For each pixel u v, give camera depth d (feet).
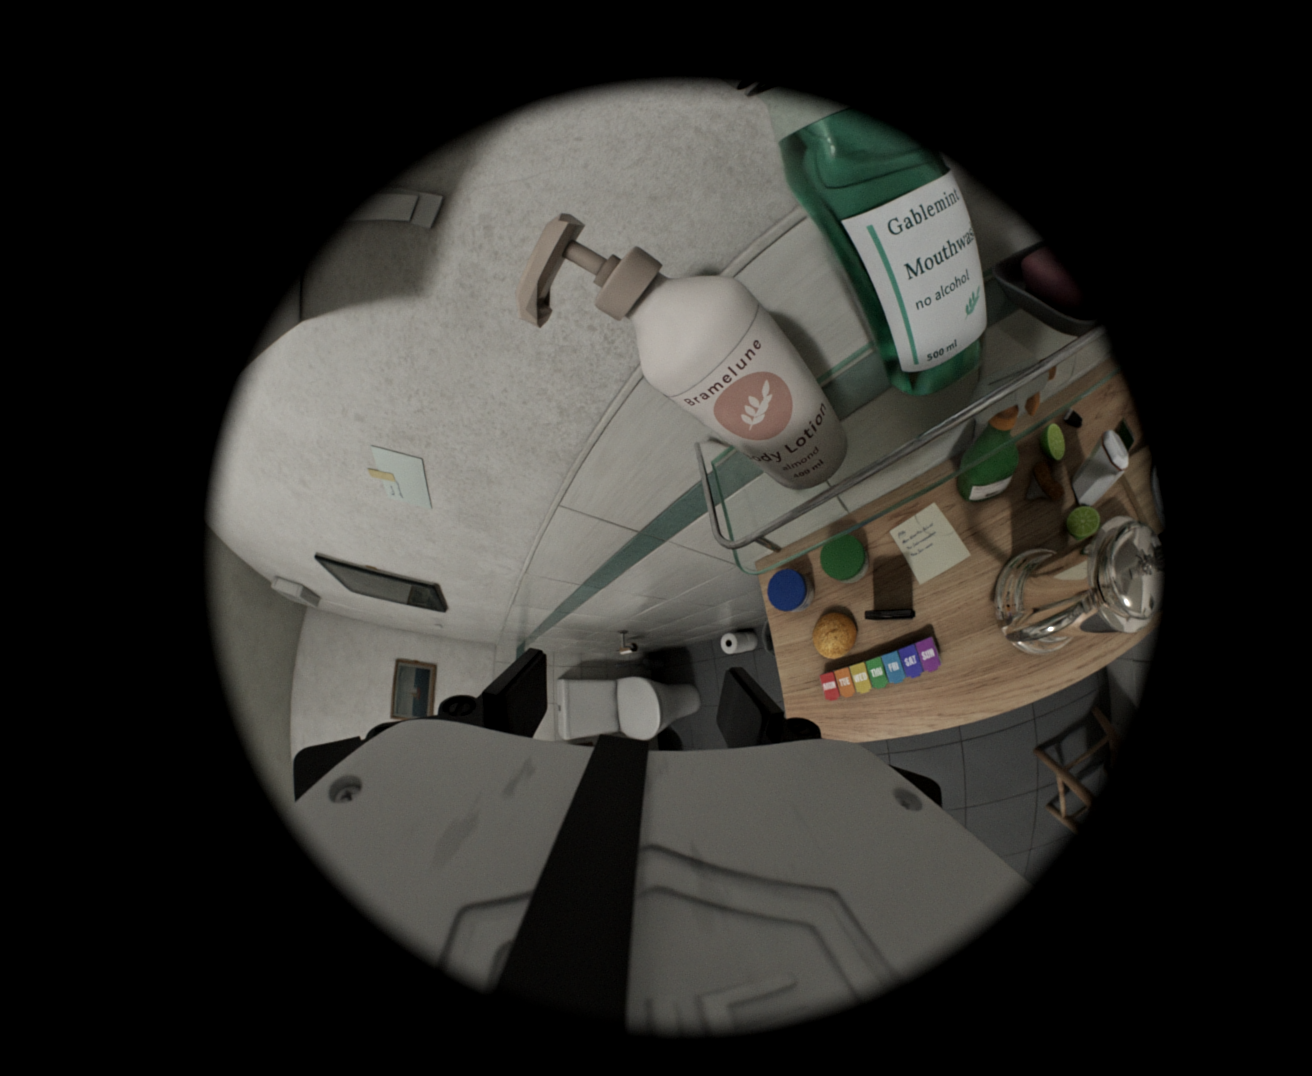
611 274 0.190
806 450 0.417
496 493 0.898
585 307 0.409
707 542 1.443
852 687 1.007
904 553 1.020
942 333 0.204
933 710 0.736
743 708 0.273
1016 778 0.857
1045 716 0.881
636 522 1.188
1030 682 0.427
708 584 2.076
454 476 0.759
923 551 0.946
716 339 0.244
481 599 1.960
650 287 0.218
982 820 0.916
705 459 0.883
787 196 0.195
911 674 0.818
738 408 0.337
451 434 0.605
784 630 1.460
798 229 0.249
